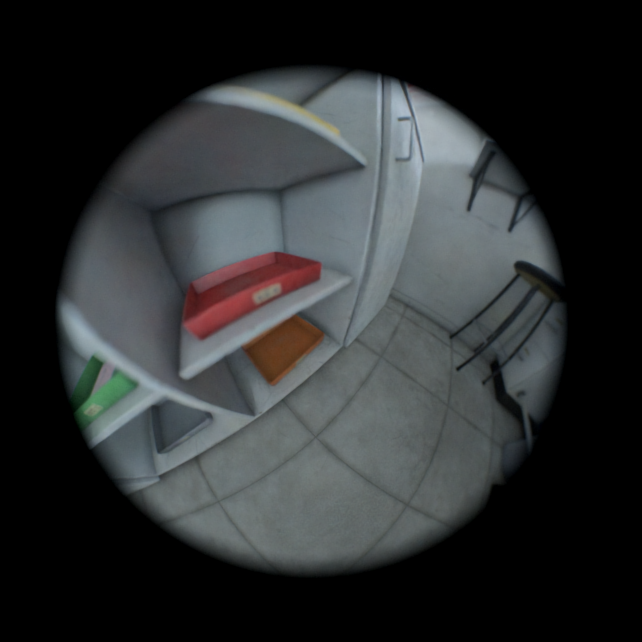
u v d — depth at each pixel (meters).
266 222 0.315
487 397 0.217
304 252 0.351
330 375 0.471
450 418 0.247
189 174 0.056
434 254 0.516
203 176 0.078
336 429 0.319
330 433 0.310
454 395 0.312
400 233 0.282
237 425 0.240
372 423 0.321
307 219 0.271
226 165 0.077
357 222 0.193
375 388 0.418
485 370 0.331
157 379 0.061
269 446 0.270
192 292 0.194
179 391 0.085
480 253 0.266
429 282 0.631
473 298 0.402
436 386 0.372
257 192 0.232
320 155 0.092
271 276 0.271
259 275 0.280
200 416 0.229
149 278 0.092
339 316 0.382
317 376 0.469
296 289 0.222
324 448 0.273
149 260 0.093
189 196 0.116
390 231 0.218
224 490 0.120
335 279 0.262
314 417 0.352
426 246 0.532
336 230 0.236
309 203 0.235
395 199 0.158
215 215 0.202
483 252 0.247
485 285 0.306
